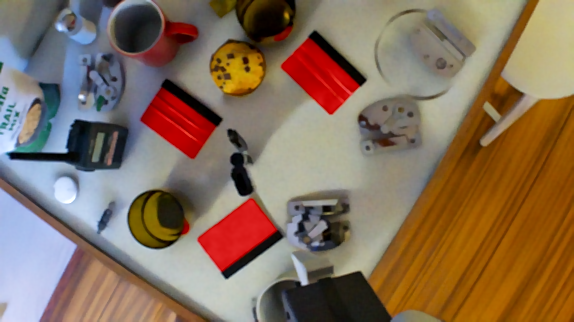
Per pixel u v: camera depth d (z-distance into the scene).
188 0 0.719
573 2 0.986
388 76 0.707
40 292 1.301
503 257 1.425
